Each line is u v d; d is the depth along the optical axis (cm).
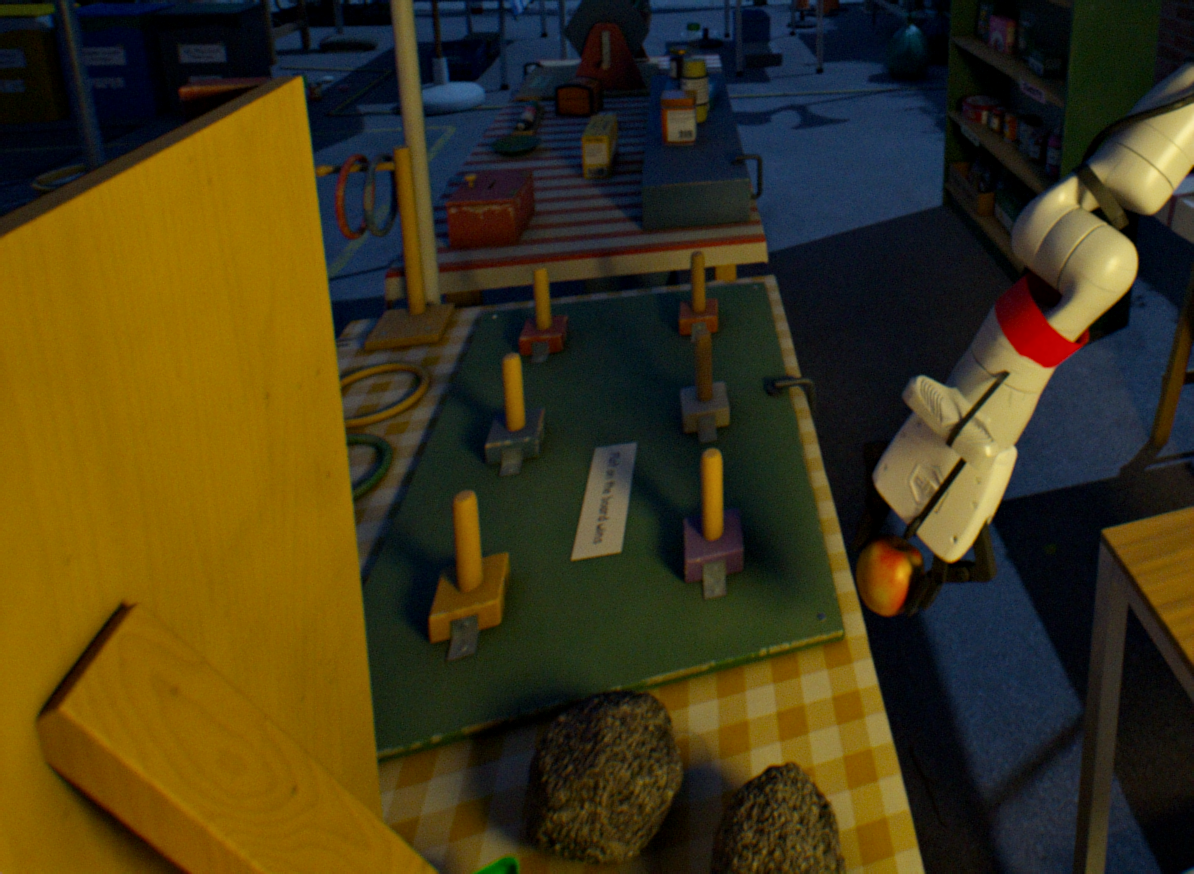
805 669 74.5
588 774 58.6
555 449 99.6
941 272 300.1
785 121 476.0
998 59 303.0
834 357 244.9
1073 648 154.5
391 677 72.0
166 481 32.9
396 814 63.2
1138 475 199.9
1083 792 99.8
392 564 83.1
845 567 85.5
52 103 434.9
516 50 633.3
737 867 54.2
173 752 28.9
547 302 119.8
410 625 76.7
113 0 717.6
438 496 91.9
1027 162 289.9
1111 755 97.6
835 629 77.2
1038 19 327.7
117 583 30.3
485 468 96.2
